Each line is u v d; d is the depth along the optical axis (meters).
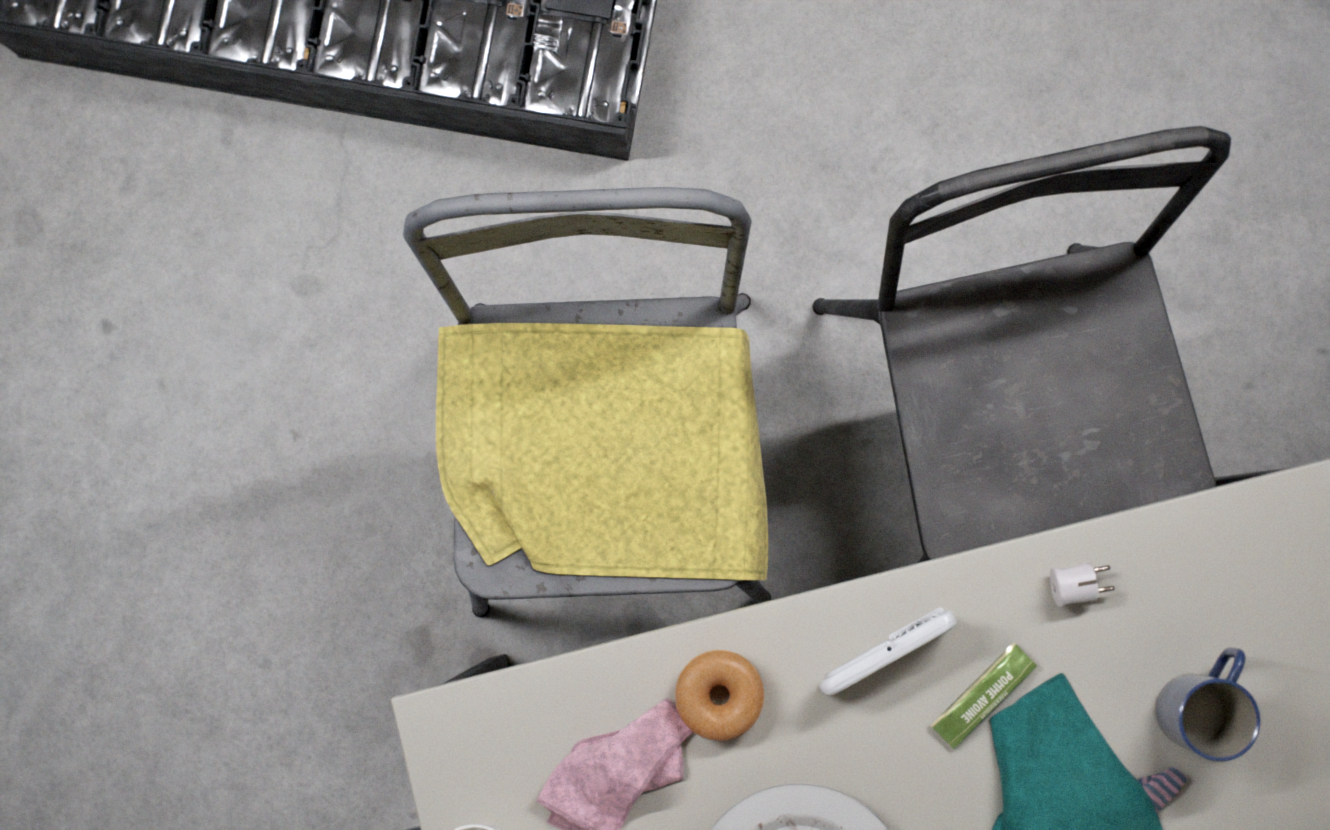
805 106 2.572
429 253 1.832
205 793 2.484
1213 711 1.754
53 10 2.446
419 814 1.753
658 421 2.074
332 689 2.496
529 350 2.083
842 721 1.760
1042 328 2.088
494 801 1.754
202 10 2.431
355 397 2.534
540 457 2.071
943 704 1.762
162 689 2.497
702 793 1.754
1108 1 2.585
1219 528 1.777
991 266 2.550
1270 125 2.568
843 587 1.773
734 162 2.565
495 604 2.507
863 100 2.573
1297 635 1.767
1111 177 1.836
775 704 1.762
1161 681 1.763
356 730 2.491
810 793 1.735
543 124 2.429
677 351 2.082
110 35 2.443
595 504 2.066
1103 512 2.068
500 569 2.064
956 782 1.755
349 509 2.520
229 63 2.424
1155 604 1.770
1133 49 2.579
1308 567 1.773
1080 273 2.094
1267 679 1.763
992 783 1.754
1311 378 2.534
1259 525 1.777
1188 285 2.547
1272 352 2.537
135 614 2.507
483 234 1.813
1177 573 1.773
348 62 2.440
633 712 1.762
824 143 2.567
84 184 2.564
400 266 2.552
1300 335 2.539
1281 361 2.536
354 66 2.439
